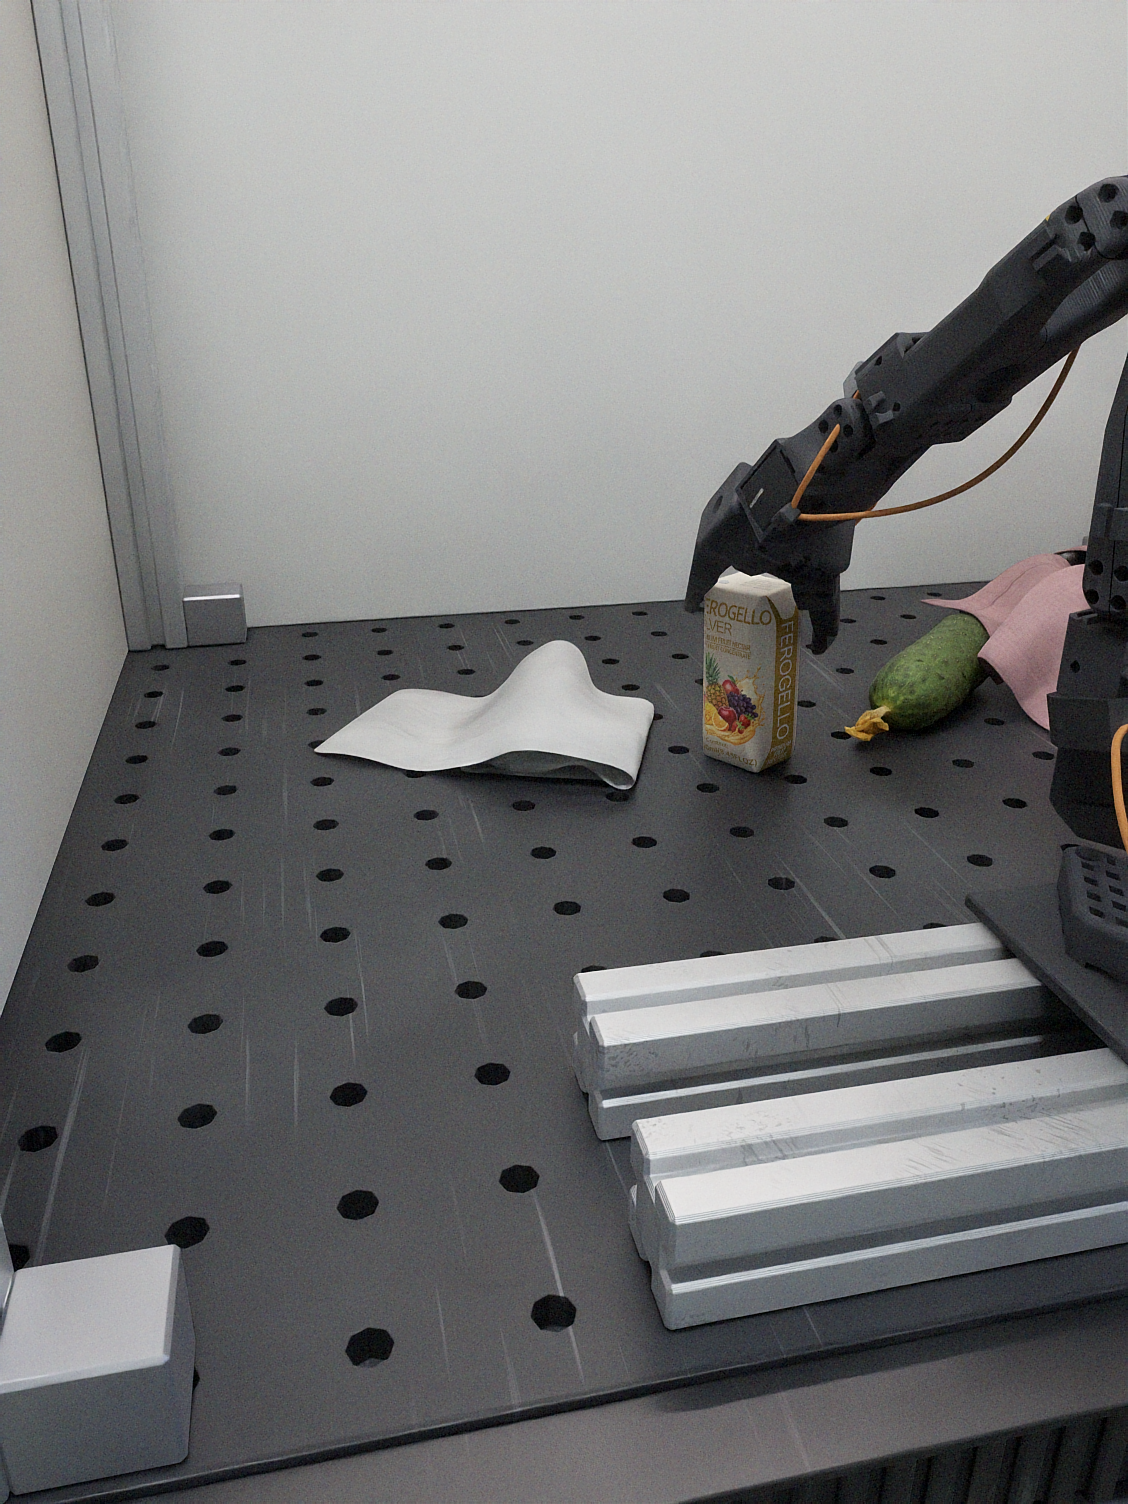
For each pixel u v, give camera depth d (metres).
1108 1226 0.346
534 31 0.780
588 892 0.537
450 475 0.879
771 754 0.651
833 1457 0.294
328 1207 0.364
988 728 0.715
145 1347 0.276
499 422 0.872
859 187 0.864
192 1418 0.299
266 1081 0.417
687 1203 0.312
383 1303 0.332
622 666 0.814
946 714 0.709
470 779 0.647
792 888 0.541
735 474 0.563
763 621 0.618
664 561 0.942
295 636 0.871
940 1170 0.323
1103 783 0.439
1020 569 0.811
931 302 0.909
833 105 0.838
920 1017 0.399
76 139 0.714
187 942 0.498
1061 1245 0.344
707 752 0.672
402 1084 0.416
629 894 0.536
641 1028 0.380
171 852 0.570
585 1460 0.293
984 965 0.413
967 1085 0.355
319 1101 0.408
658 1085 0.391
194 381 0.816
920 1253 0.332
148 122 0.752
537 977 0.476
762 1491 0.288
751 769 0.652
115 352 0.770
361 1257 0.346
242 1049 0.434
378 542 0.886
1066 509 1.004
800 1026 0.389
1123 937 0.389
